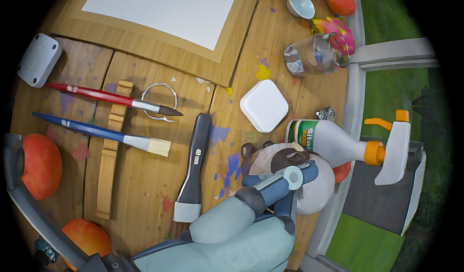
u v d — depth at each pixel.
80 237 0.181
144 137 0.236
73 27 0.185
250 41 0.316
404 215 0.803
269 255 0.088
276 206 0.117
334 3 0.360
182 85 0.280
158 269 0.072
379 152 0.206
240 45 0.299
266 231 0.092
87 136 0.229
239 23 0.294
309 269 0.478
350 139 0.254
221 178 0.322
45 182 0.155
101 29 0.207
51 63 0.172
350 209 1.224
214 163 0.314
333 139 0.271
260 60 0.327
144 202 0.274
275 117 0.327
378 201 0.997
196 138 0.284
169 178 0.287
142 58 0.250
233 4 0.284
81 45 0.205
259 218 0.101
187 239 0.090
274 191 0.109
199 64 0.277
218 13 0.276
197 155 0.288
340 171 0.343
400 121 0.176
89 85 0.222
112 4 0.205
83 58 0.210
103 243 0.206
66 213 0.219
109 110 0.240
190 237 0.090
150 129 0.268
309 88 0.382
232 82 0.311
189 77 0.282
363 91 0.499
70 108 0.213
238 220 0.093
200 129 0.285
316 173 0.122
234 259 0.082
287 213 0.107
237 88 0.316
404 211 0.805
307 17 0.337
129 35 0.228
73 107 0.215
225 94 0.309
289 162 0.233
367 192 1.080
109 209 0.238
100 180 0.230
